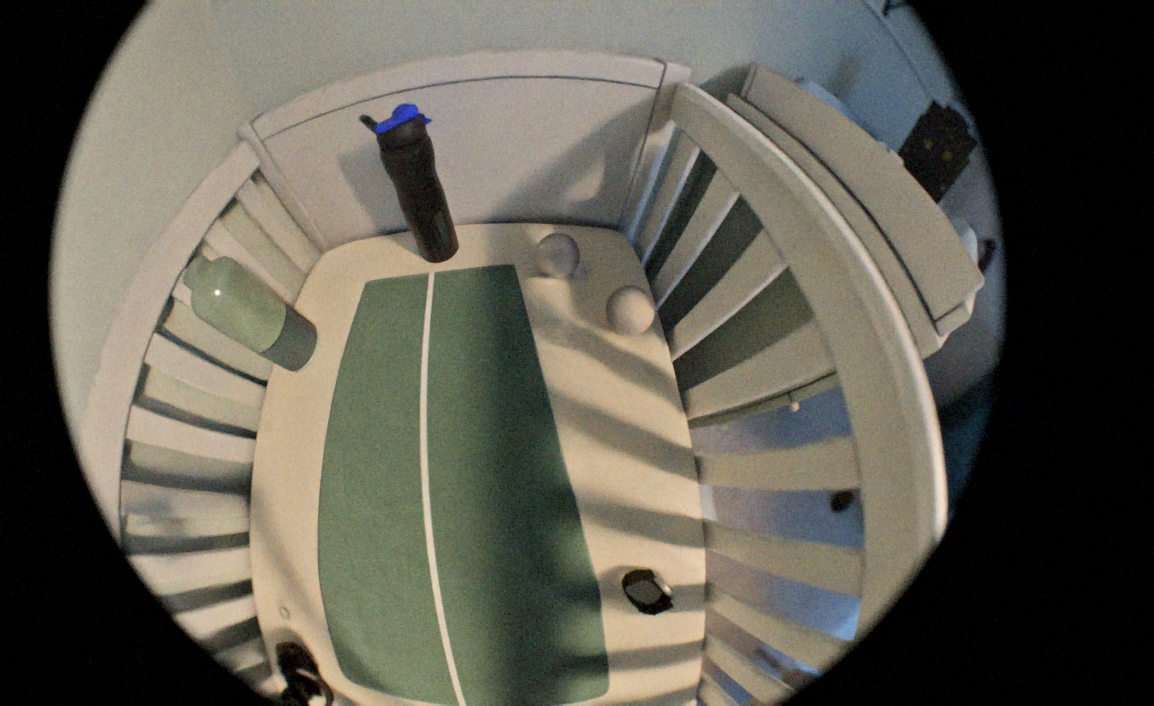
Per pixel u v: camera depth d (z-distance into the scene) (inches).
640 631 5.71
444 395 12.52
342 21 8.36
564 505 9.77
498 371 13.25
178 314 7.09
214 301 6.69
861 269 3.53
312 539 7.71
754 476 6.94
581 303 15.80
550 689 3.72
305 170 13.77
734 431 31.11
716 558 20.69
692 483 10.11
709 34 9.68
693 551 7.98
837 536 15.16
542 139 14.48
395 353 13.68
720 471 9.11
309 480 9.59
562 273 15.40
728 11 7.93
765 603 13.30
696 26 9.46
